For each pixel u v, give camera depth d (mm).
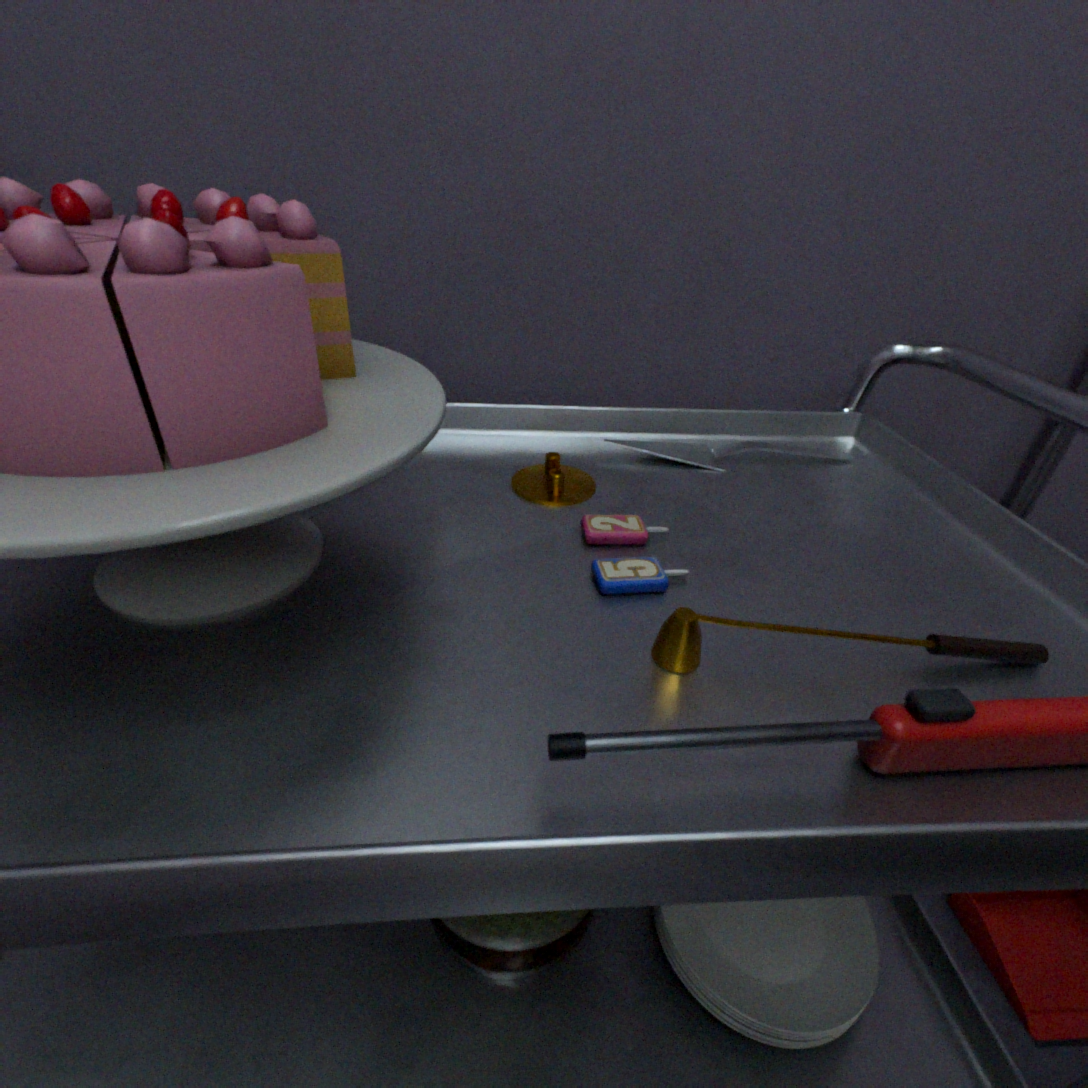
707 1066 459
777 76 563
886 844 228
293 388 281
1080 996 951
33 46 514
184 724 283
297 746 276
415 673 317
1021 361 736
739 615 373
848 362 718
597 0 524
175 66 527
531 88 552
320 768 267
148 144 554
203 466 264
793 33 547
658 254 636
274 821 245
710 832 219
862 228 639
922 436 781
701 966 477
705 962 482
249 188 577
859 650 353
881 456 582
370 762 270
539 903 232
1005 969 945
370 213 595
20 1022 461
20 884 197
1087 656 360
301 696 300
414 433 307
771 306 675
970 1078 465
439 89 547
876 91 576
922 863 237
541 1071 450
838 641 358
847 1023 450
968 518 479
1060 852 240
